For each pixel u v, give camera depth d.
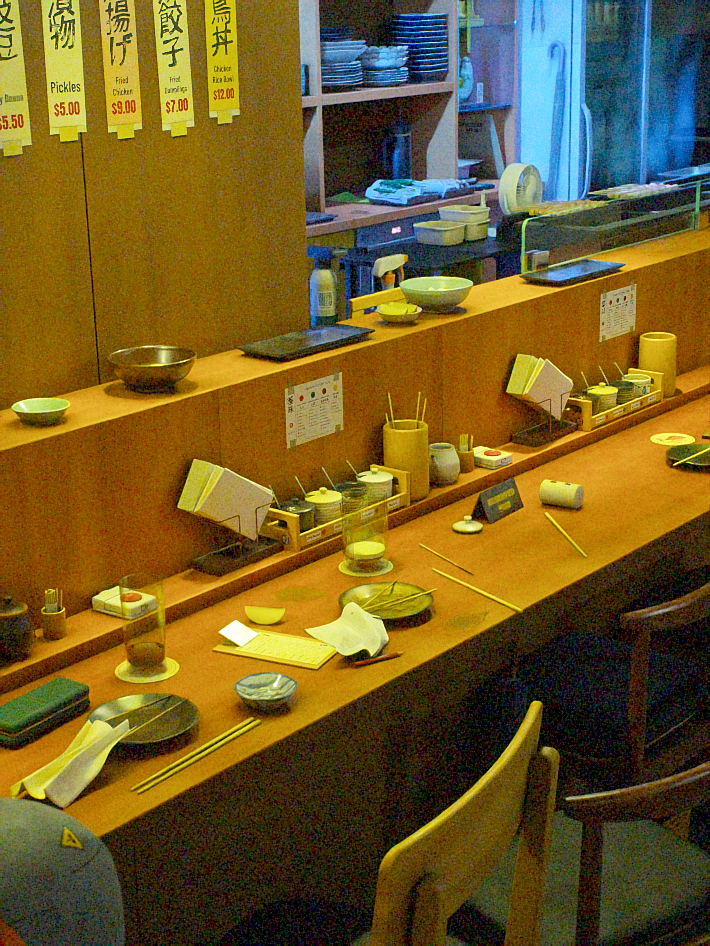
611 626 3.319
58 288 2.585
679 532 2.913
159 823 1.972
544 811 2.012
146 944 2.382
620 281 3.585
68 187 2.565
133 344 2.733
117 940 1.123
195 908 2.454
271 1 2.843
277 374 2.754
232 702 2.237
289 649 2.398
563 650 3.027
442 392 3.137
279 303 2.999
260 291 2.953
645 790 2.077
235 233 2.876
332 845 2.699
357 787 2.725
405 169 6.322
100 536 2.502
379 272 3.728
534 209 4.138
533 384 3.259
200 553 2.685
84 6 2.526
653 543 2.843
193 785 2.010
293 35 2.901
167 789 2.000
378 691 2.279
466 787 2.994
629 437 3.469
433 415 3.127
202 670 2.344
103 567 2.519
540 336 3.372
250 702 2.193
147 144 2.677
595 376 3.575
